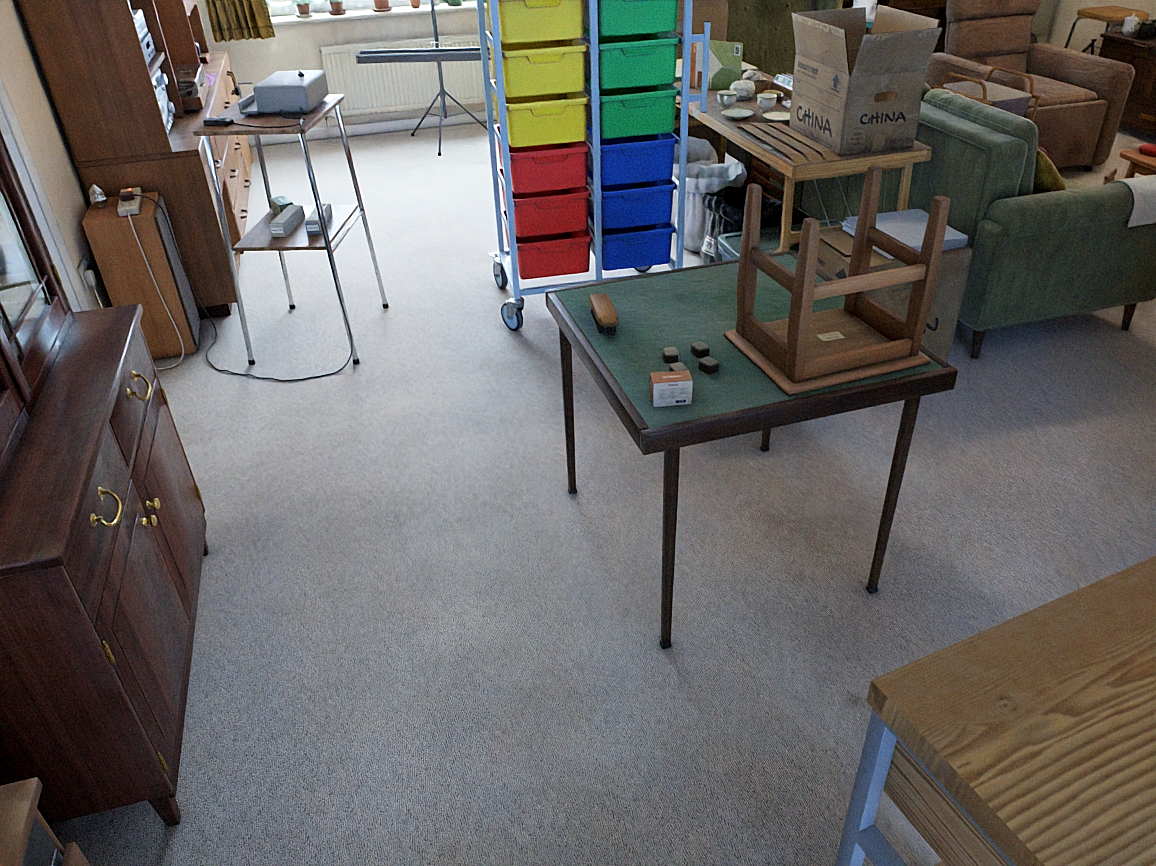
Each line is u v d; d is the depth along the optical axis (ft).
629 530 8.494
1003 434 9.630
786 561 8.057
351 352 11.272
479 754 6.449
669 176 11.355
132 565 5.811
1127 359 10.888
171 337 11.585
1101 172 16.765
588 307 7.493
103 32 10.422
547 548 8.315
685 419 5.993
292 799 6.192
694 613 7.553
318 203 10.313
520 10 9.882
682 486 9.045
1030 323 11.762
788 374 6.264
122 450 6.100
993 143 9.873
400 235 15.229
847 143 10.161
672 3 10.188
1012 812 2.490
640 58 10.451
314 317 12.639
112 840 5.977
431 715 6.754
